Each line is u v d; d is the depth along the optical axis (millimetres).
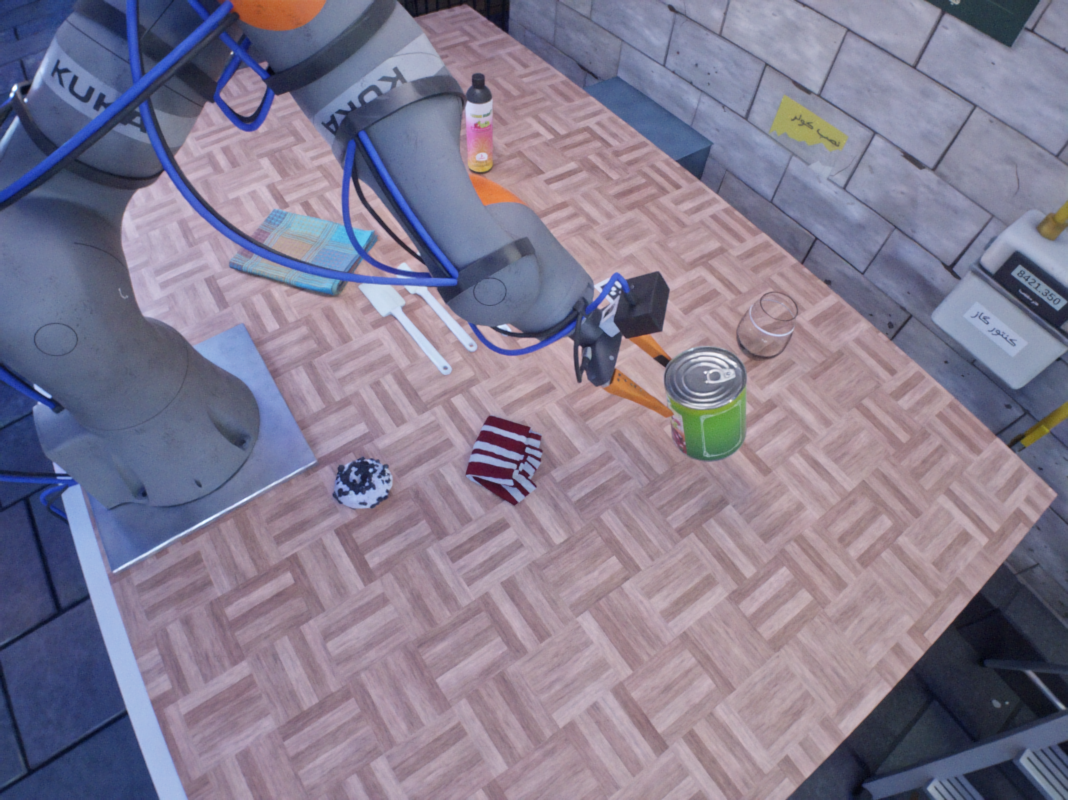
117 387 632
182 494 813
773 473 914
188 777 659
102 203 579
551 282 628
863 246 1399
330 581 795
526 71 1493
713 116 1573
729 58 1434
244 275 1078
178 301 1039
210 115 1347
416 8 2845
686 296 1099
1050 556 1349
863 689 749
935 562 846
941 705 1470
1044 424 1130
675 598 806
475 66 1496
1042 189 1011
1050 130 951
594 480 894
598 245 1159
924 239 1261
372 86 487
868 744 1417
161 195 1190
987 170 1078
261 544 816
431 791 670
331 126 515
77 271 529
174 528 807
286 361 981
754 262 1158
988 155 1063
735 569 831
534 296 598
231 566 797
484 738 704
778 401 985
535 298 602
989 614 1456
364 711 712
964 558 851
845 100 1250
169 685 712
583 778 685
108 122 404
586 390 978
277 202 1187
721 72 1477
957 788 1167
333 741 692
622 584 813
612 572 821
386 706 717
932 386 1020
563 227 1181
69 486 823
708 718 726
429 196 529
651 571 824
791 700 740
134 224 1142
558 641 769
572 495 879
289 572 798
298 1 428
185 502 824
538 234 606
